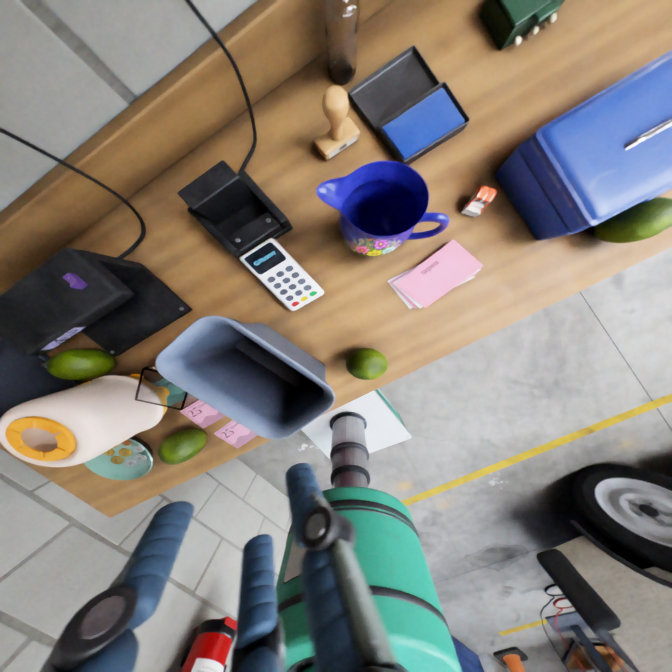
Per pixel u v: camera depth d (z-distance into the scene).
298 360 0.309
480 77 0.285
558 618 1.908
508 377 1.344
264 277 0.331
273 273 0.329
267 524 1.345
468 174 0.313
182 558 0.948
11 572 0.647
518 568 1.772
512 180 0.293
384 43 0.277
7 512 0.711
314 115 0.298
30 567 0.674
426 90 0.287
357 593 0.059
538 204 0.289
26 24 0.172
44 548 0.715
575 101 0.290
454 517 1.642
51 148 0.245
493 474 1.534
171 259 0.349
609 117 0.228
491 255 0.340
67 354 0.332
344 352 0.385
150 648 0.732
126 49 0.207
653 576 0.993
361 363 0.316
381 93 0.288
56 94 0.211
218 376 0.291
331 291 0.358
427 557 1.754
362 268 0.348
